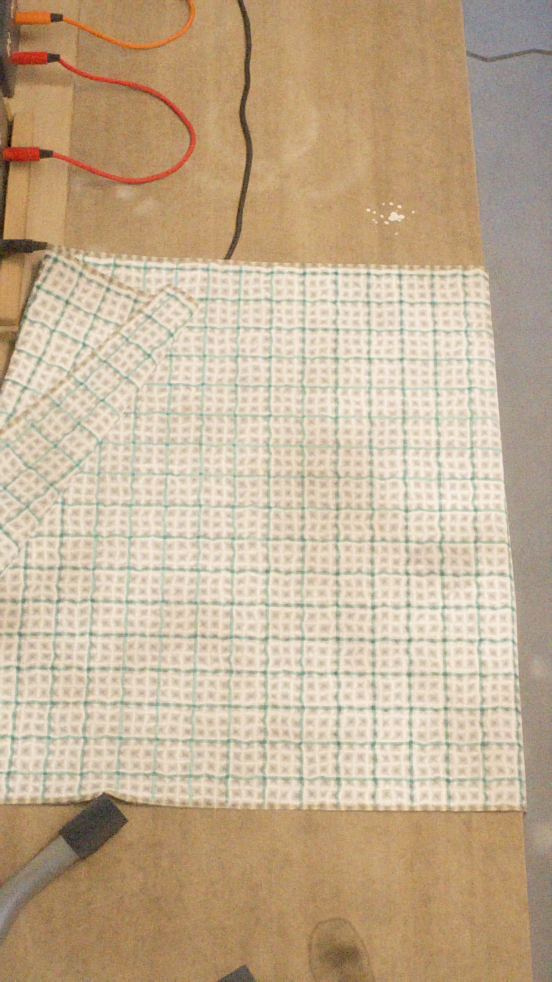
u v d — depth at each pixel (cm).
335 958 91.3
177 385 106.3
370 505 103.0
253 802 94.8
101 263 108.6
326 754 96.1
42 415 104.6
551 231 213.4
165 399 105.9
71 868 93.2
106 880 92.9
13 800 94.5
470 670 98.5
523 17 228.9
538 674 187.6
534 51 226.9
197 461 104.1
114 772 95.4
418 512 102.9
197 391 106.2
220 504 102.7
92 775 95.2
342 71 117.9
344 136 115.4
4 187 109.8
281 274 110.1
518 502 196.8
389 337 108.2
